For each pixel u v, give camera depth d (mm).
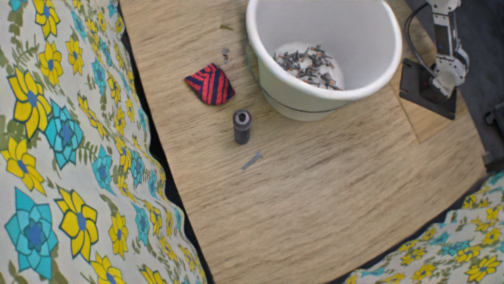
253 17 517
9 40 230
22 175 187
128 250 323
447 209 1300
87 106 410
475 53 1591
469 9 1712
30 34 269
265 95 729
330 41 742
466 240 425
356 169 693
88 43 470
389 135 714
